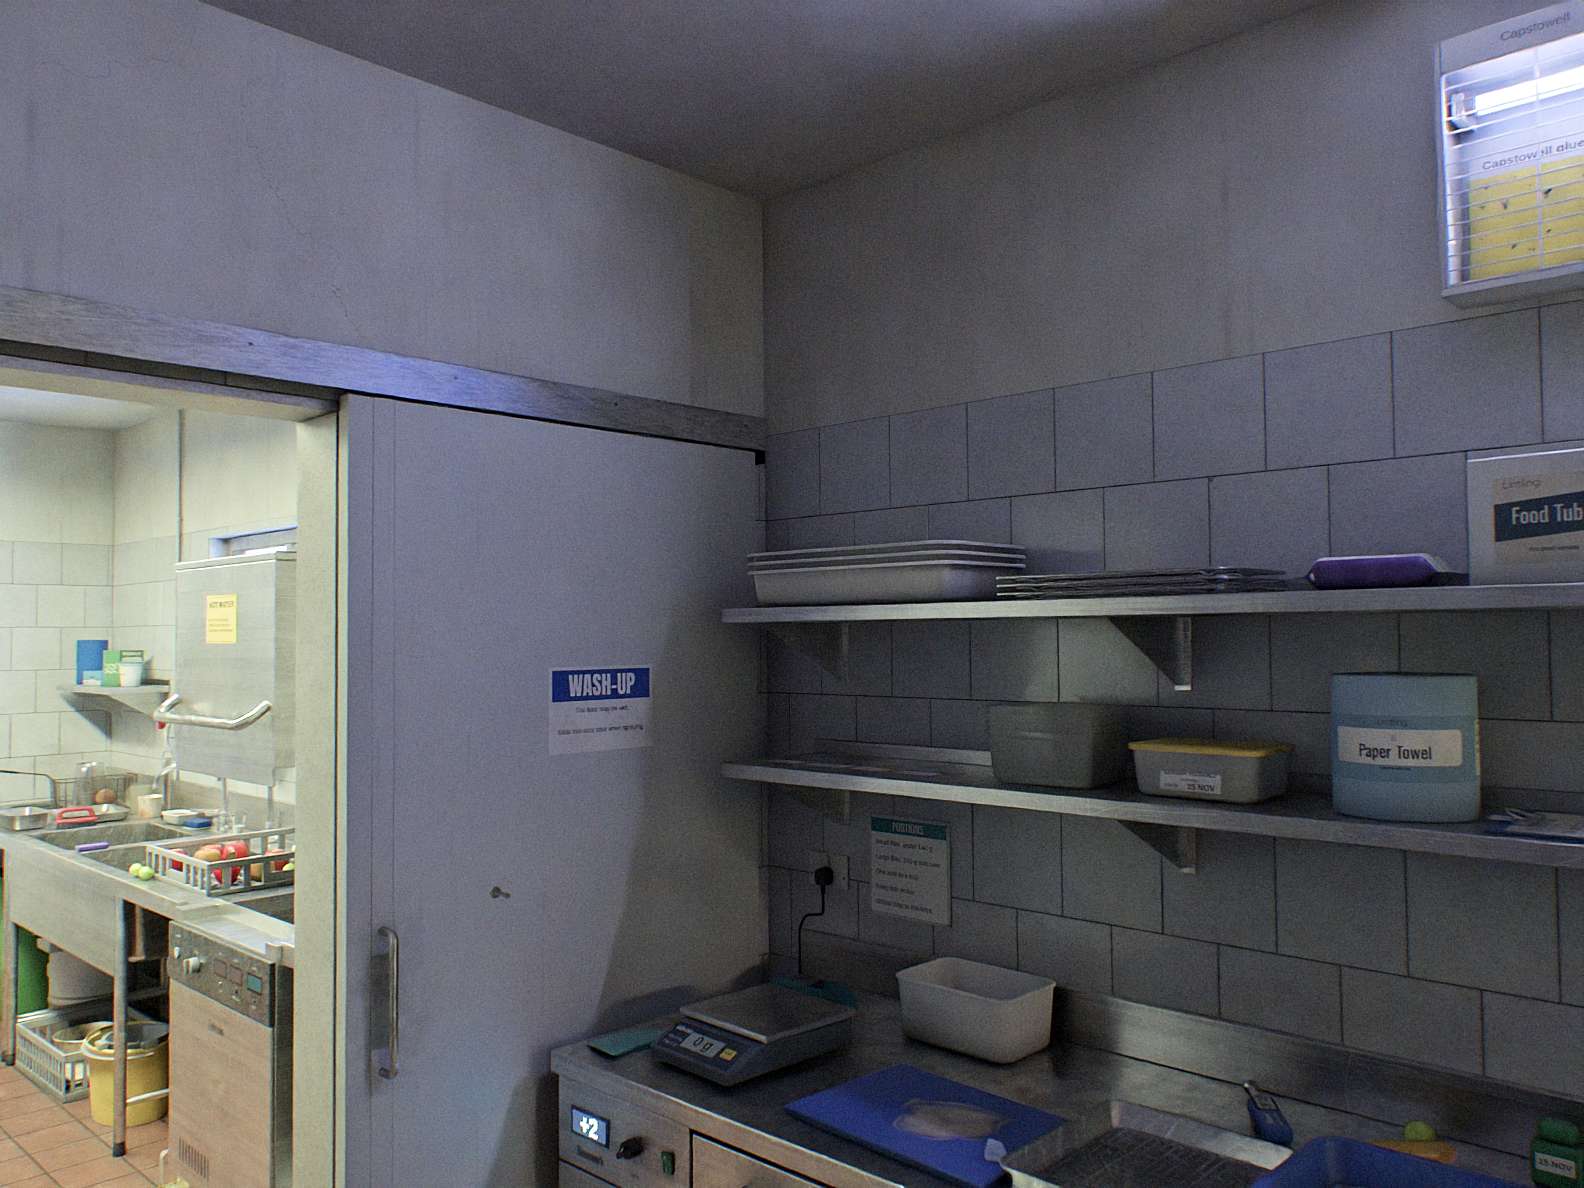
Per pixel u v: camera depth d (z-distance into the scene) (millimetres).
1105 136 2287
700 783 2643
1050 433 2352
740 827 2726
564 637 2396
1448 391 1869
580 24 2060
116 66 1881
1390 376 1927
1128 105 2255
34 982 5371
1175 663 2128
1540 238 1697
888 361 2638
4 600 5674
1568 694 1752
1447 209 1780
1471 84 1824
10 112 1775
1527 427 1794
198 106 1969
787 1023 2150
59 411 5488
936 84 2296
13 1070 4725
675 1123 2026
